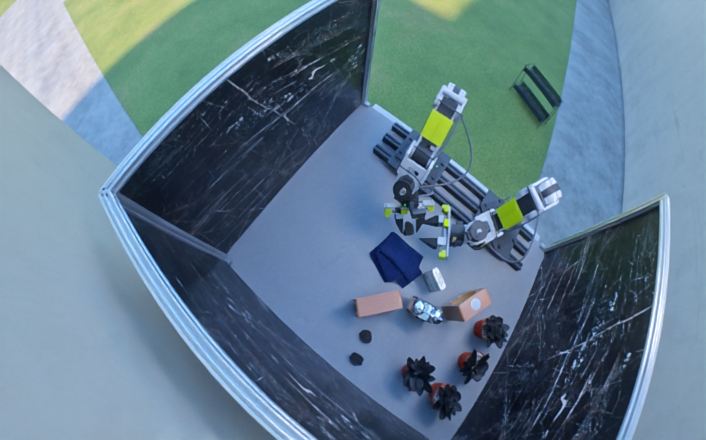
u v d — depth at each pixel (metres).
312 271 0.882
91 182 0.536
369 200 0.979
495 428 0.568
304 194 0.975
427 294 0.872
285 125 0.747
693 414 0.447
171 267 0.405
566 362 0.500
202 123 0.473
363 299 0.744
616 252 0.529
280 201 0.961
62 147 0.468
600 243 0.619
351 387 0.700
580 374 0.432
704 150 0.995
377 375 0.775
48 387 0.123
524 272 0.909
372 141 1.067
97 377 0.192
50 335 0.165
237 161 0.651
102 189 0.332
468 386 0.764
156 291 0.289
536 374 0.577
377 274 0.889
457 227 0.760
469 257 0.922
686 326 0.758
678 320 0.838
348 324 0.829
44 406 0.106
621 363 0.339
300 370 0.518
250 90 0.537
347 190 0.988
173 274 0.390
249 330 0.492
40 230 0.244
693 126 1.163
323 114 0.904
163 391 0.277
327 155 1.035
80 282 0.275
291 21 0.476
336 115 0.998
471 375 0.680
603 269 0.553
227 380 0.261
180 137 0.442
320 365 0.682
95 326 0.248
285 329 0.749
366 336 0.795
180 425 0.249
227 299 0.543
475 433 0.623
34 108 0.396
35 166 0.305
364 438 0.400
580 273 0.649
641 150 1.910
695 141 1.116
